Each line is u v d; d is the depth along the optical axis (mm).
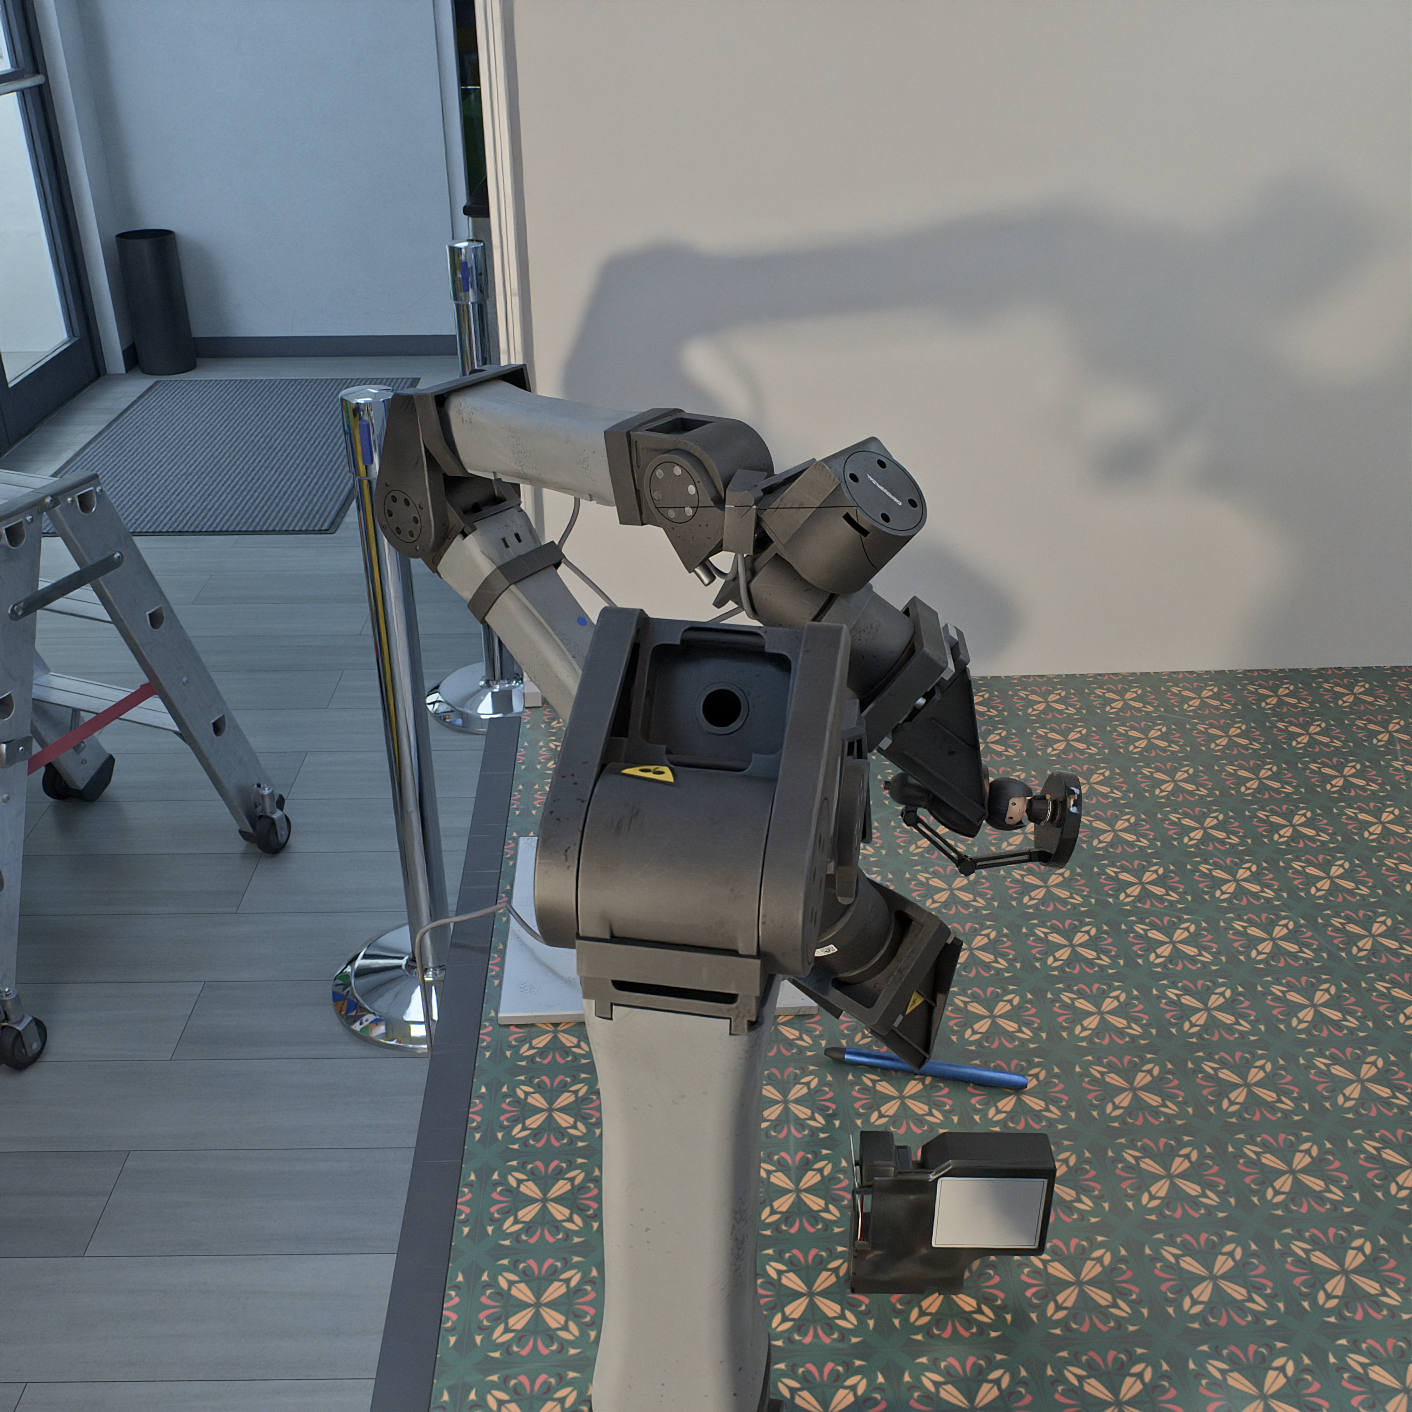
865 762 772
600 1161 887
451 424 979
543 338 1266
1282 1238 833
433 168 5246
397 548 1046
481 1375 758
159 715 2488
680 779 472
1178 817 1217
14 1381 1694
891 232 1236
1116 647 1432
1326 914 1099
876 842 1188
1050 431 1325
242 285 5434
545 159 1197
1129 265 1257
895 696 855
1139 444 1334
